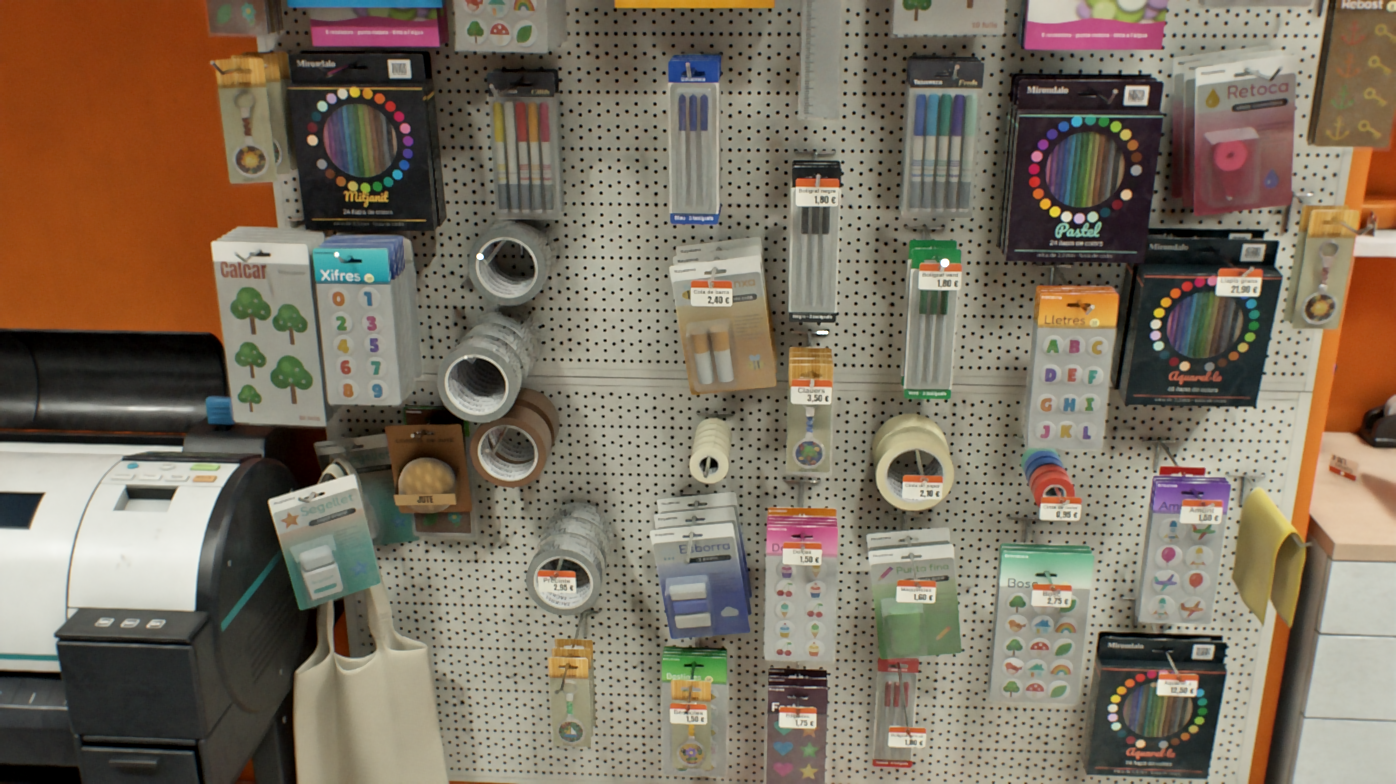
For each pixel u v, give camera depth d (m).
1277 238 1.767
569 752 2.123
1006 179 1.678
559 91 1.792
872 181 1.779
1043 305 1.641
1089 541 1.936
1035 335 1.666
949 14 1.564
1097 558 1.944
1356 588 1.910
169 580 1.635
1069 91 1.598
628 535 1.984
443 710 2.113
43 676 1.692
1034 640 1.805
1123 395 1.765
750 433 1.915
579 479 1.958
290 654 1.883
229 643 1.672
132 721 1.615
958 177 1.612
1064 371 1.666
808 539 1.771
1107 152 1.610
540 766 2.136
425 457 1.876
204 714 1.617
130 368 2.108
